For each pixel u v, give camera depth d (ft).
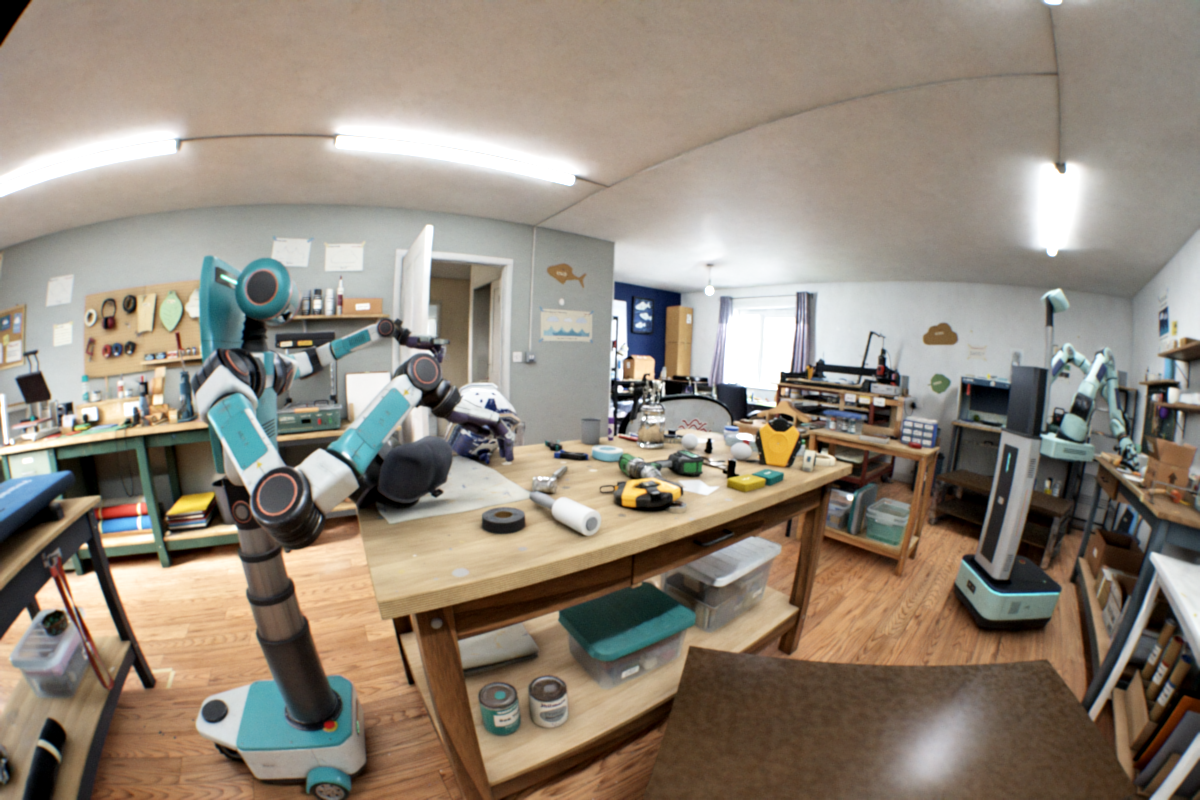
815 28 2.876
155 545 5.040
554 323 12.419
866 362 15.329
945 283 12.155
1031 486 4.667
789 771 2.106
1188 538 1.701
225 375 1.688
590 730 3.208
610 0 2.879
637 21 3.224
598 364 13.668
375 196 7.941
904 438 7.763
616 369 19.322
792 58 3.519
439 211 9.582
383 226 8.842
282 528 1.461
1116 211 3.328
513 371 11.902
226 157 4.307
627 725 3.377
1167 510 2.058
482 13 2.936
